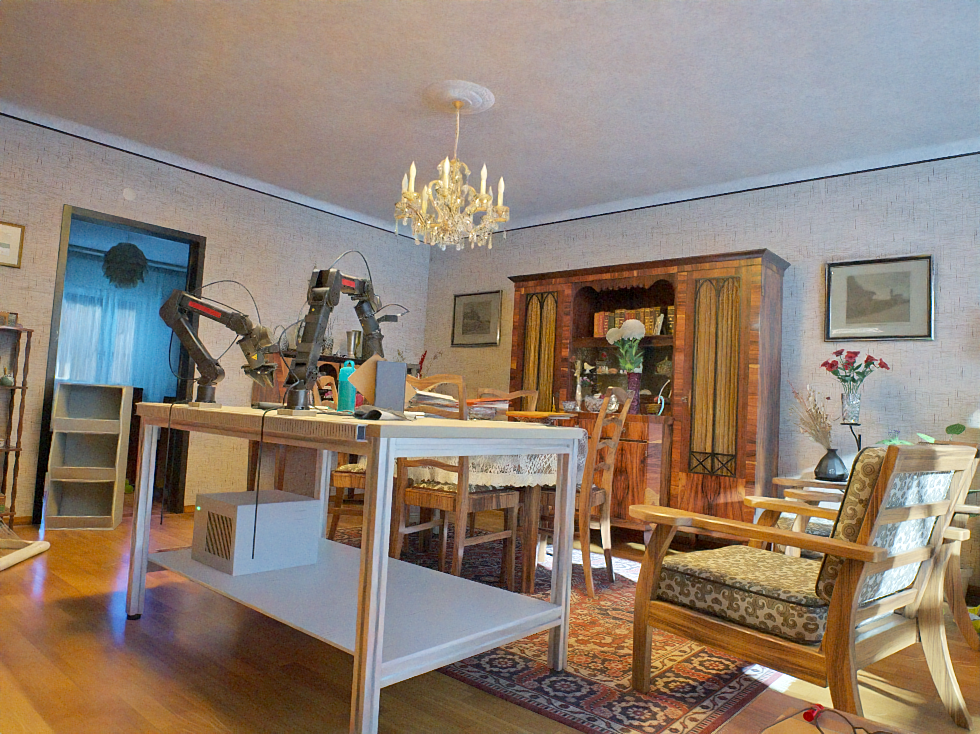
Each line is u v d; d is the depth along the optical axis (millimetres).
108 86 3738
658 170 4589
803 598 1824
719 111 3655
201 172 4971
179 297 2342
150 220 4692
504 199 5420
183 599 2832
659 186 4906
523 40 3063
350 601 2163
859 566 1651
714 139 4026
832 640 1684
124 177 4559
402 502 3120
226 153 4709
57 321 4241
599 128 3969
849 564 1670
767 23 2814
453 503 2986
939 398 3826
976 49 2892
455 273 6489
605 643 2575
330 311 2102
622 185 4932
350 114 3963
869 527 1674
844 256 4228
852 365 3965
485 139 4228
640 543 4703
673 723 1918
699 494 4230
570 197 5276
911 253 3983
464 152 4465
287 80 3573
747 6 2707
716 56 3100
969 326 3760
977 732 1948
